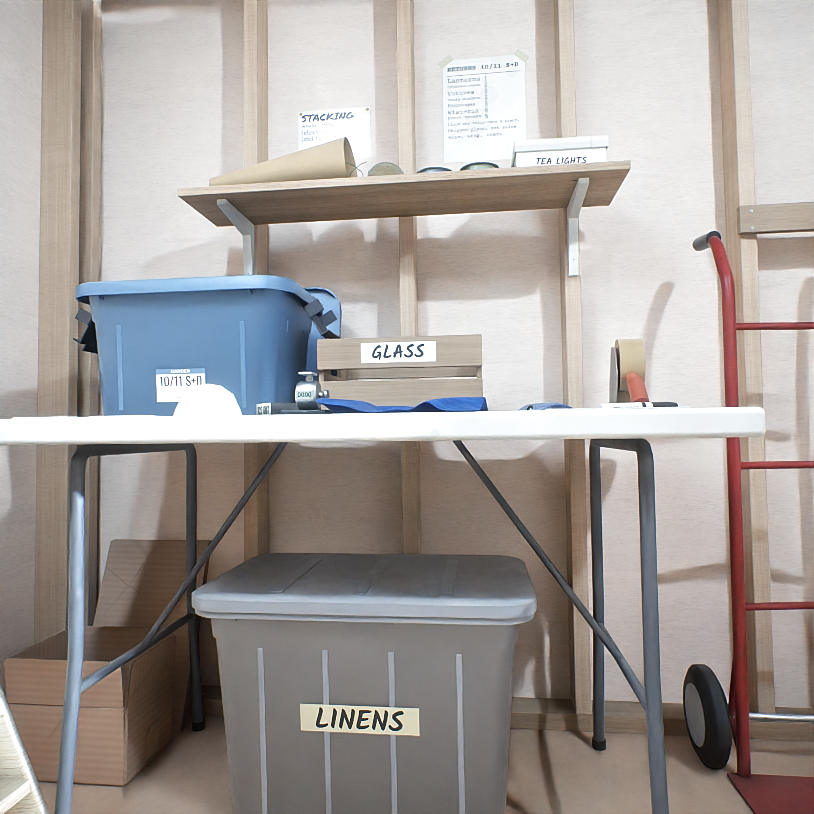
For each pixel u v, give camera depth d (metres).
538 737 1.446
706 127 1.580
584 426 0.887
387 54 1.689
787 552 1.513
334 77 1.704
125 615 1.617
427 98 1.670
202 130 1.744
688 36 1.595
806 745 1.395
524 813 1.161
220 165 1.733
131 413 1.234
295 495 1.667
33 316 1.594
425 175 1.349
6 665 1.294
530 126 1.634
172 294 1.213
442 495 1.620
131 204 1.760
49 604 1.571
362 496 1.645
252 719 1.112
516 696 1.575
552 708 1.506
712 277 1.562
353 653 1.086
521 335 1.613
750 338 1.463
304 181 1.381
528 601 1.043
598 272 1.596
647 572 0.944
